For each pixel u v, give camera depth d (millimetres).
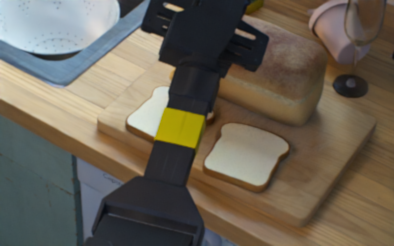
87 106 1518
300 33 1674
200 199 1386
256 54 1151
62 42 1901
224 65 1173
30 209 1776
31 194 1742
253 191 1368
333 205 1387
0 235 1908
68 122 1490
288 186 1381
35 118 1498
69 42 1900
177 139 959
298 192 1373
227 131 1439
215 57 996
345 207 1385
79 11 1913
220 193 1395
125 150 1451
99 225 913
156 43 1638
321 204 1388
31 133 1608
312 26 1622
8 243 1908
